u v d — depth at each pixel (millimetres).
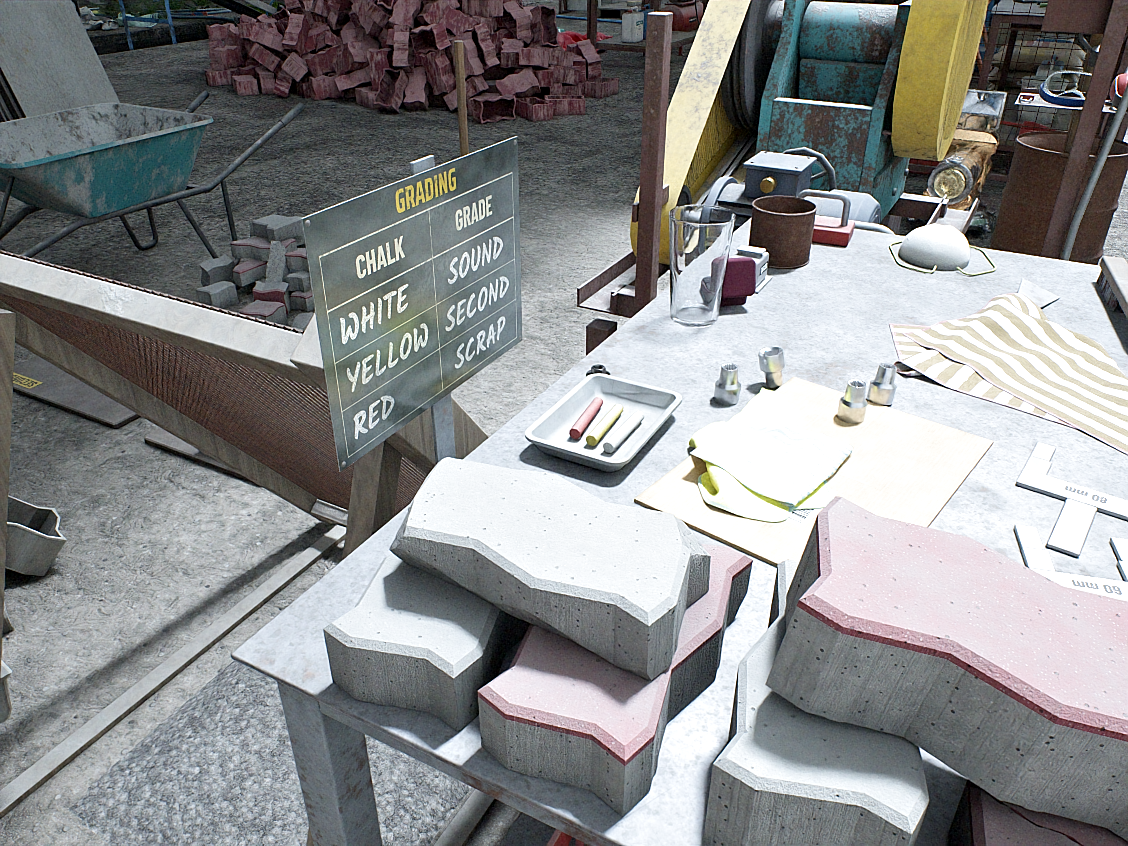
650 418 1007
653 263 1987
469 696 622
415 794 1453
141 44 10680
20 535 1927
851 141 2290
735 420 986
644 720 562
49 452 2439
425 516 648
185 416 1662
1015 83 5930
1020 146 3131
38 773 1525
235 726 1544
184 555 2056
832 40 2356
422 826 1432
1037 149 3052
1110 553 802
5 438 1315
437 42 6102
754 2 2262
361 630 631
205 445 1723
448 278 824
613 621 582
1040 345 1143
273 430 1426
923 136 2205
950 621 494
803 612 501
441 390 860
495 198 861
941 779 595
